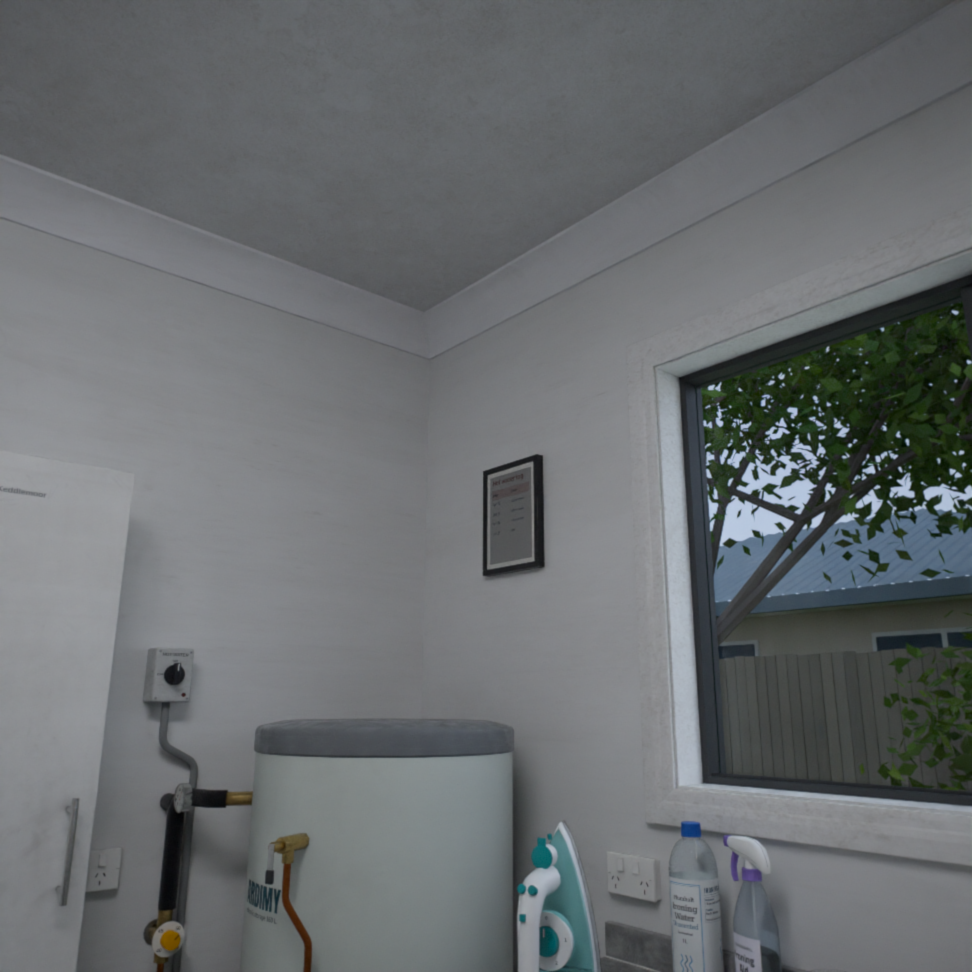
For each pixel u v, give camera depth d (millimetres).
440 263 2068
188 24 1344
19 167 1688
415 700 2165
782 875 1358
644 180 1738
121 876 1636
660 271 1790
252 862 1540
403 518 2252
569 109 1532
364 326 2272
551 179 1736
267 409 2045
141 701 1723
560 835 1312
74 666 1490
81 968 1562
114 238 1857
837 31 1353
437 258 2045
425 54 1404
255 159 1676
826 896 1299
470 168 1701
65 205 1780
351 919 1396
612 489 1789
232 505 1937
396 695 2130
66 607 1500
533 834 1794
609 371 1857
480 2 1300
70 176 1732
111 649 1536
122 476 1610
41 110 1540
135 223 1862
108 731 1671
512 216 1868
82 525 1545
